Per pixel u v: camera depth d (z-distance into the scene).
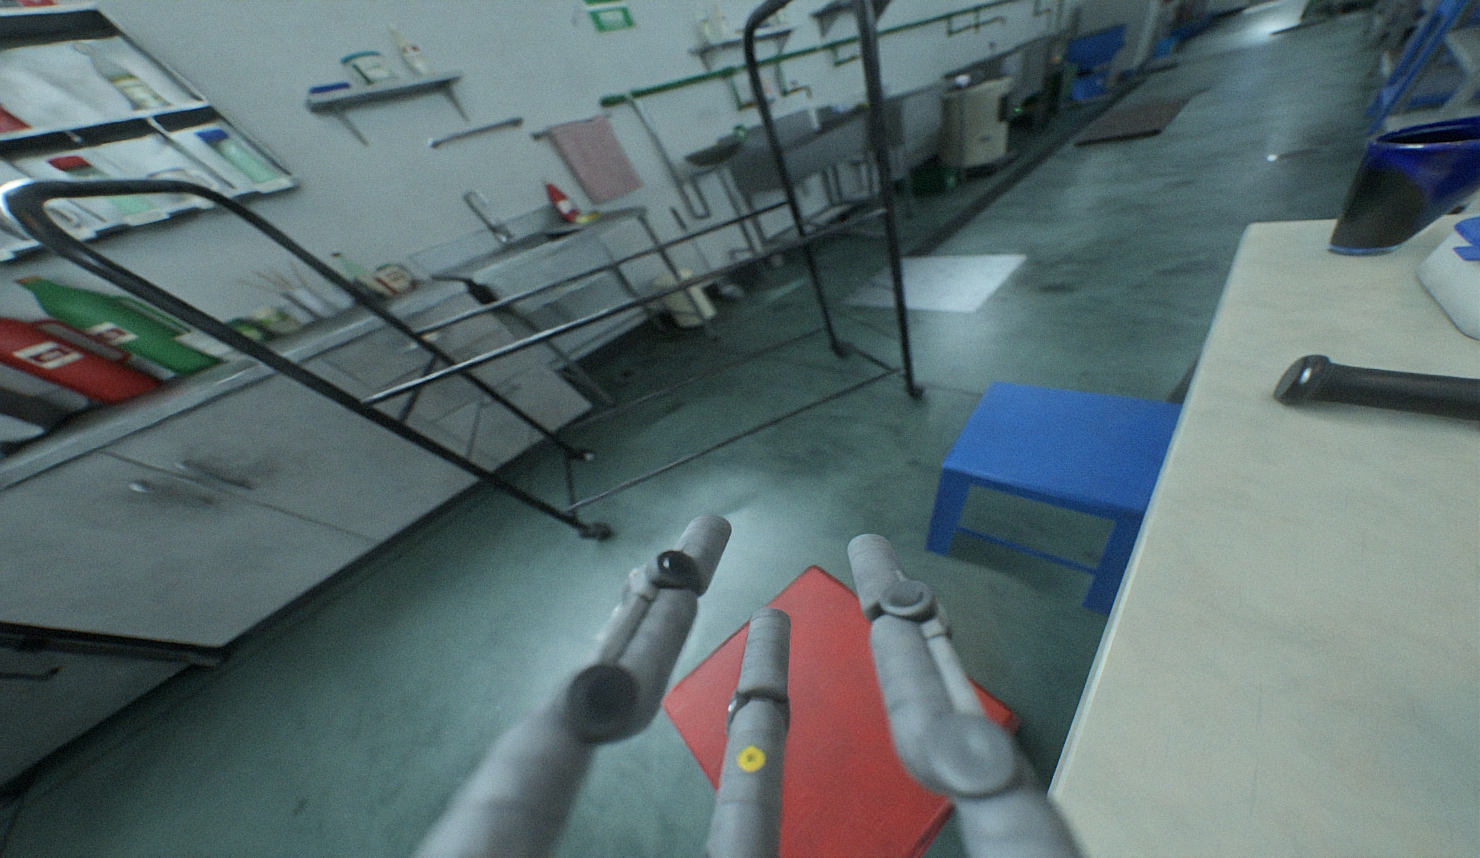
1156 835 0.179
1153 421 0.659
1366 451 0.284
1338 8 5.035
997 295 1.873
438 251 1.669
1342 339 0.364
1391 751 0.181
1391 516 0.250
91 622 1.050
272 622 1.361
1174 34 6.898
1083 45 4.645
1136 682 0.220
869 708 0.457
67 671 1.047
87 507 0.984
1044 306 1.706
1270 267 0.470
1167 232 1.933
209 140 1.166
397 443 1.377
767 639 0.147
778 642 0.147
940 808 0.384
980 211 2.837
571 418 1.794
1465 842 0.159
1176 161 2.624
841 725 0.452
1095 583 0.740
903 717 0.080
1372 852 0.163
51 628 1.055
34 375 1.081
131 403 1.120
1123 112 3.851
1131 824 0.183
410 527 1.554
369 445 1.326
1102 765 0.199
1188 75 4.613
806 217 3.099
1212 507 0.280
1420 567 0.228
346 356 1.214
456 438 1.500
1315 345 0.366
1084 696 0.228
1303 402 0.325
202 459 1.086
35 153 1.048
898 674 0.090
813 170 2.459
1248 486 0.285
